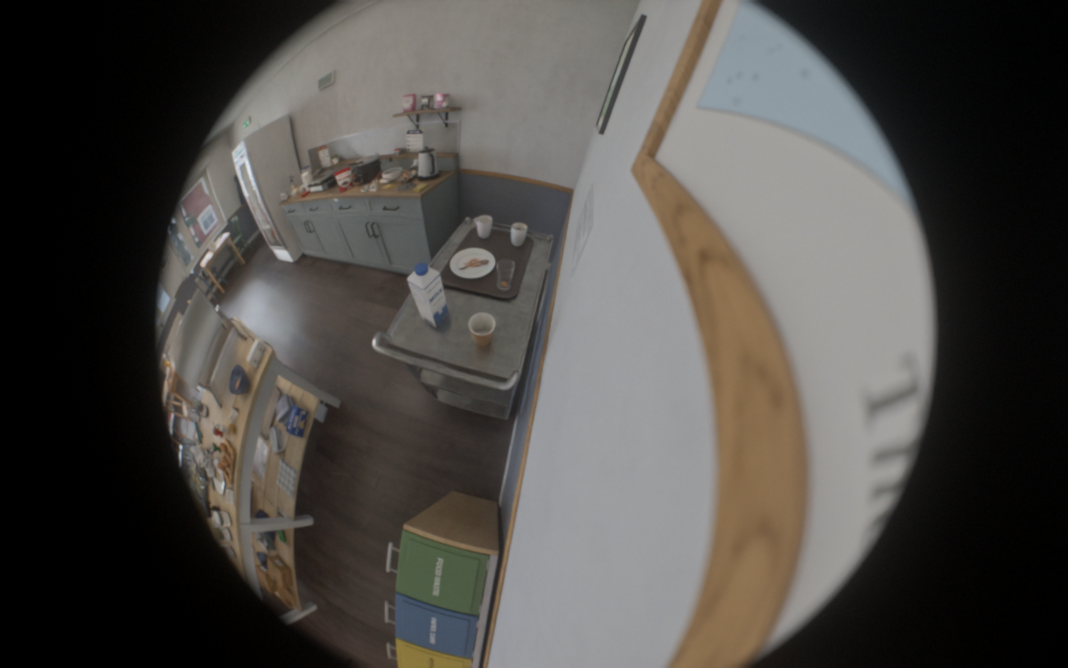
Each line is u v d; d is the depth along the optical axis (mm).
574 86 823
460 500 878
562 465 229
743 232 54
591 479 149
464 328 717
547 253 1013
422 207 1176
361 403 1167
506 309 794
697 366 83
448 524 511
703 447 65
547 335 729
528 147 1243
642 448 104
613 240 254
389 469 1009
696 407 77
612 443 139
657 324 125
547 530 197
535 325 1829
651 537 66
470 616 247
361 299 1579
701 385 78
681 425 82
